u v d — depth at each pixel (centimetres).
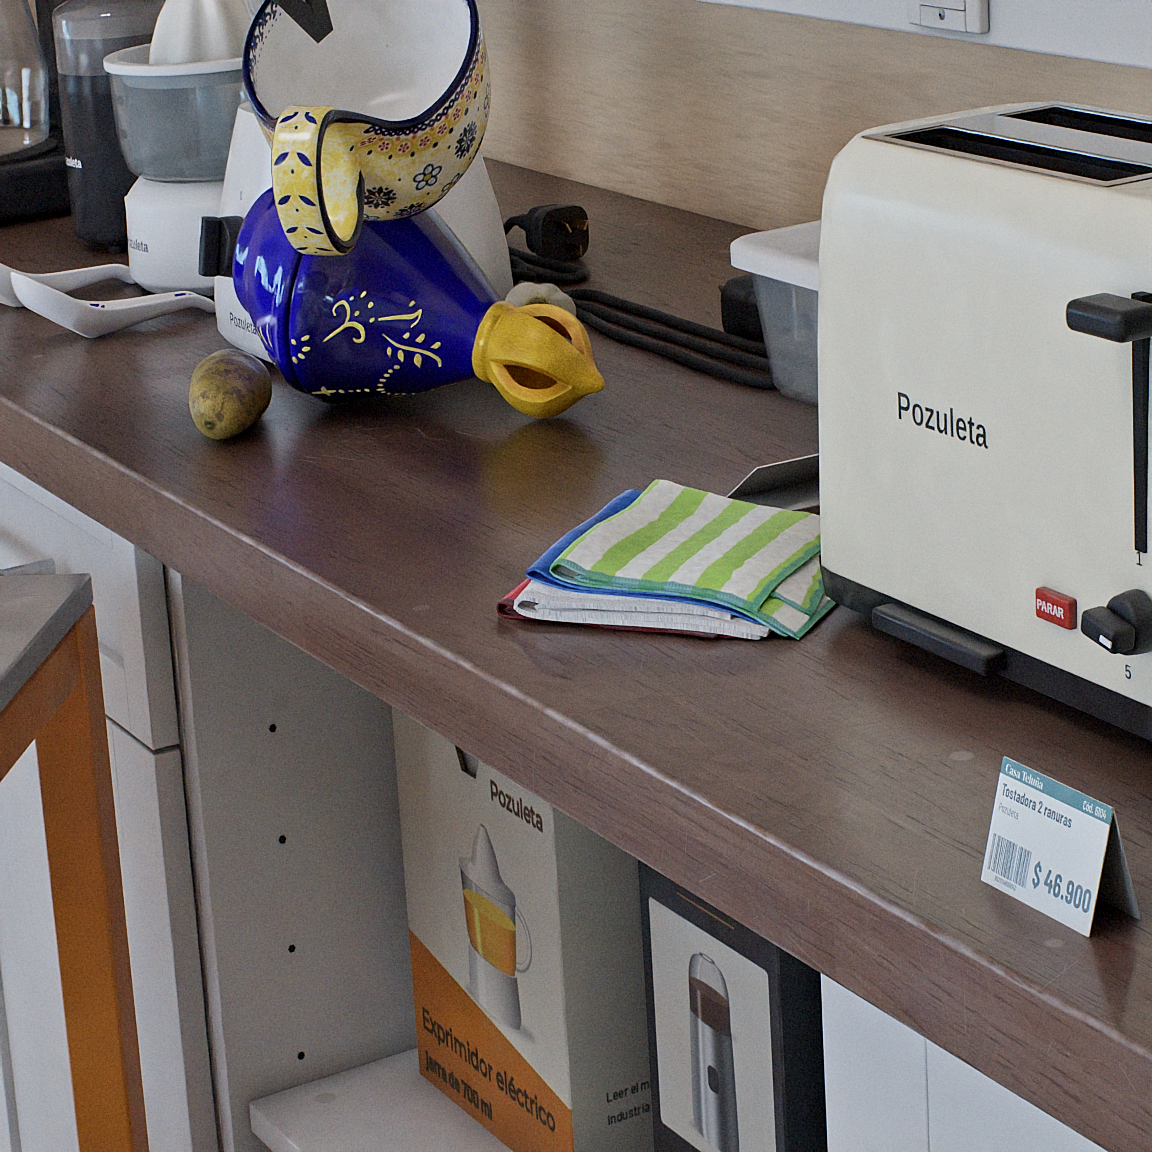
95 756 176.9
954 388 123.9
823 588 137.7
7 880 219.1
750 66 214.2
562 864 169.9
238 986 187.9
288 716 186.0
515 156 247.3
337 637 145.9
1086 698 119.4
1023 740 120.4
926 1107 114.5
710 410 170.7
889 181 126.5
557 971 171.6
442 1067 188.2
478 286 171.4
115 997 180.0
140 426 176.4
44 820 177.7
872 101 201.9
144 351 194.1
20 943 218.9
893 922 106.7
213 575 159.0
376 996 192.9
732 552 138.2
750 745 122.0
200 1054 189.8
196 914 188.3
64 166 237.8
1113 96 180.1
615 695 128.5
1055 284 117.3
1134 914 104.2
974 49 191.2
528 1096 177.8
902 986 106.9
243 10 205.5
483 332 170.2
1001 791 107.5
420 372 171.8
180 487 163.6
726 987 161.0
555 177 240.2
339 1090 190.1
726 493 155.2
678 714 125.8
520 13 242.5
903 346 126.6
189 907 187.5
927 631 126.5
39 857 211.2
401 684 140.3
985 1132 111.3
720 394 173.8
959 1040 104.3
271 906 187.9
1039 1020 99.9
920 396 126.0
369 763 189.5
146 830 187.8
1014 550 122.0
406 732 184.2
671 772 119.8
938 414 124.9
